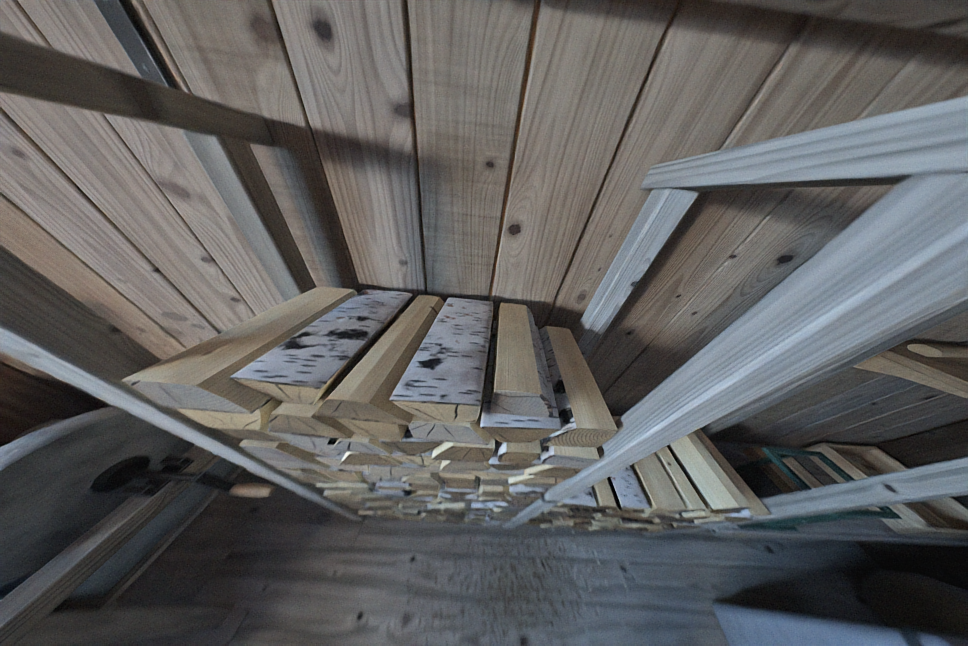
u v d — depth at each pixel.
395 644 0.684
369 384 0.252
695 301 0.522
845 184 0.162
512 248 0.450
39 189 0.405
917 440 0.928
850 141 0.145
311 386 0.242
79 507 0.485
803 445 1.054
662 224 0.330
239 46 0.283
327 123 0.329
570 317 0.570
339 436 0.308
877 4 0.210
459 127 0.329
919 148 0.119
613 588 0.830
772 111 0.307
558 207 0.396
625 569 0.877
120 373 0.232
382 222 0.423
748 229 0.411
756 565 0.926
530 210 0.401
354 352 0.298
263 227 0.352
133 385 0.233
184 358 0.258
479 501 0.605
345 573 0.797
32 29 0.280
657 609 0.796
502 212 0.409
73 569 0.424
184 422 0.292
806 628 0.592
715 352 0.204
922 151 0.118
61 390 0.948
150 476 0.534
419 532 0.911
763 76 0.286
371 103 0.313
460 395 0.251
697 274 0.476
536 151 0.344
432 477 0.453
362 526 0.910
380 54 0.283
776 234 0.415
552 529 0.961
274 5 0.260
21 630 0.381
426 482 0.471
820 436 0.987
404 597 0.764
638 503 0.577
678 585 0.853
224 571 0.774
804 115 0.308
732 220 0.402
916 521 0.754
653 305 0.535
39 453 0.429
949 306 0.411
